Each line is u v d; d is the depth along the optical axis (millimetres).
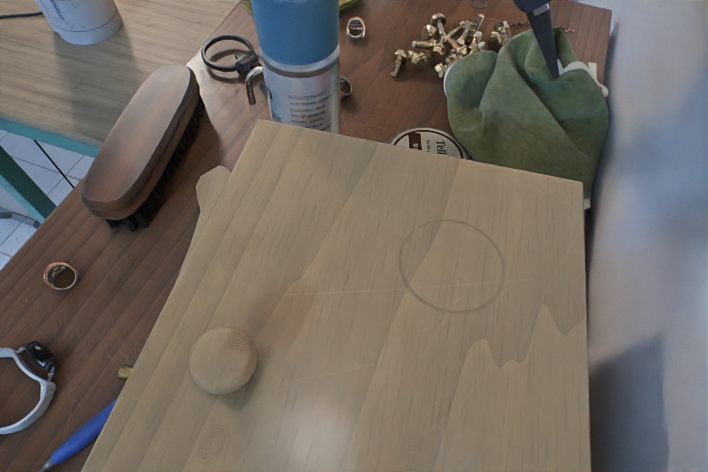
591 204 440
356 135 447
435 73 499
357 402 186
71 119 590
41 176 1473
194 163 423
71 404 309
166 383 188
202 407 183
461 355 197
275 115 317
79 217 389
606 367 297
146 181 363
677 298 243
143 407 182
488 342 200
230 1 736
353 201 239
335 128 333
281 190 241
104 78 632
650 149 343
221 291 210
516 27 545
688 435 200
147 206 387
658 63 387
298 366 193
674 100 330
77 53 659
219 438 177
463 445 178
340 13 553
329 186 243
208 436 177
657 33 415
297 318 204
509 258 223
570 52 434
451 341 200
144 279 360
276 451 175
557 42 448
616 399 271
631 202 346
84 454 294
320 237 226
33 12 707
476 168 253
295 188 242
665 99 347
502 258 223
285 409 183
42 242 375
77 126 583
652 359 247
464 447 178
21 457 292
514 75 434
